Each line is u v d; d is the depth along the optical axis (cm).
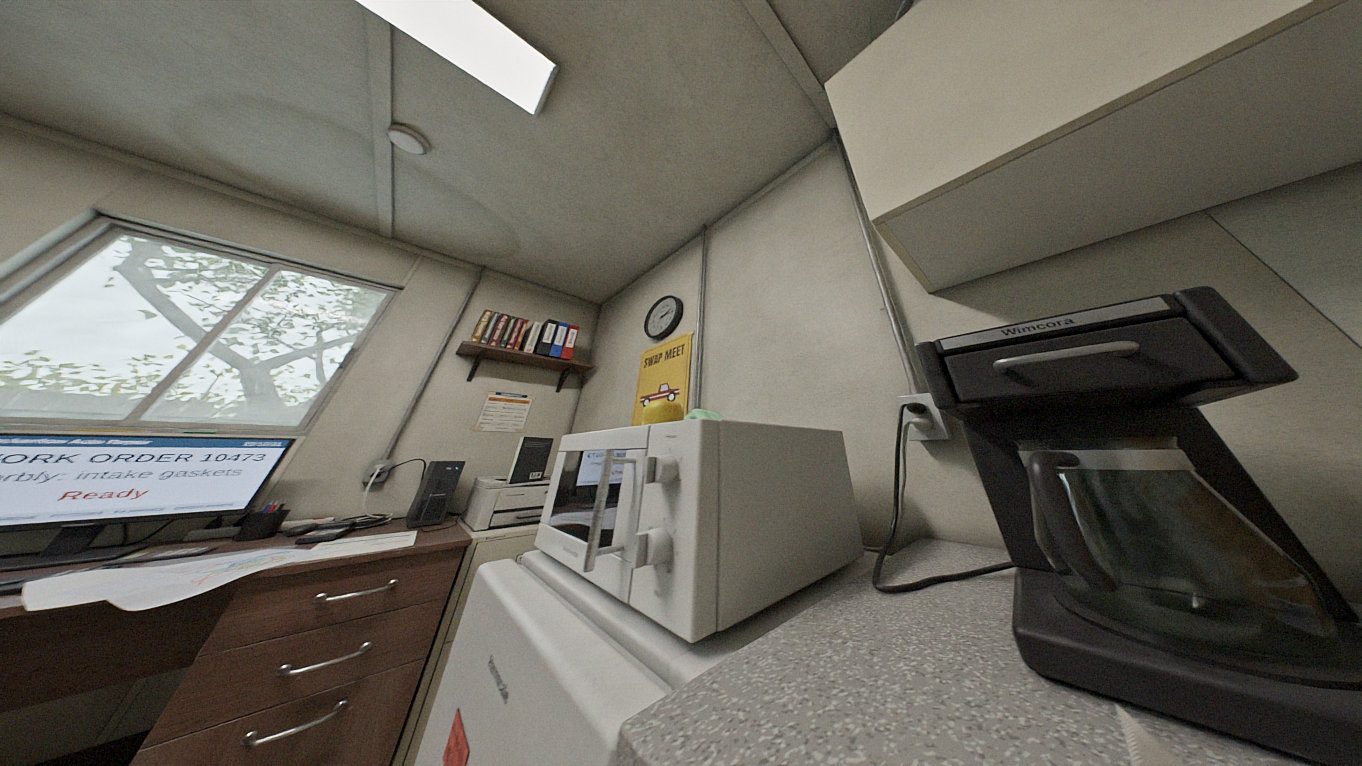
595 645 28.9
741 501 35.6
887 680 20.4
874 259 79.3
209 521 104.9
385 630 83.0
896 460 49.3
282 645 72.5
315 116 106.5
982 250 55.3
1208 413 40.1
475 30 81.4
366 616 82.1
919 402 59.3
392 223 155.3
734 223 142.6
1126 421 31.4
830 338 84.3
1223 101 32.0
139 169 119.4
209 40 87.0
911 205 45.2
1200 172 40.1
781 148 118.7
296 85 97.6
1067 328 25.4
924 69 51.2
